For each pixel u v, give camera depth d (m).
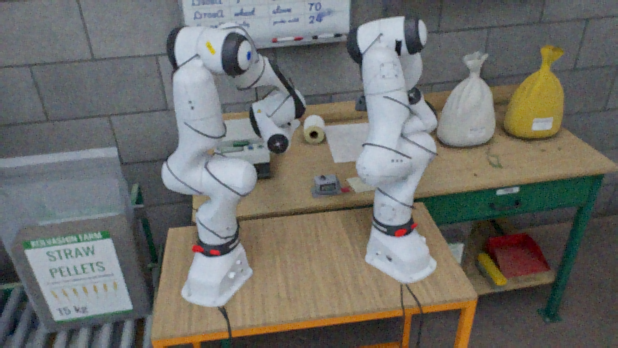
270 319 1.323
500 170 1.917
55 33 1.949
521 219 2.962
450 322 2.403
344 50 2.203
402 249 1.427
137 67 2.075
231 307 1.363
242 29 1.269
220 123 1.218
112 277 1.752
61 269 1.694
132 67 2.071
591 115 2.650
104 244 1.674
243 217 1.721
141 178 2.350
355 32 1.344
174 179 1.284
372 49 1.305
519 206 1.928
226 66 1.153
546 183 1.940
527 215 2.954
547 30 2.338
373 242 1.486
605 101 2.618
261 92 2.235
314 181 1.814
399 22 1.293
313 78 2.246
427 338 2.326
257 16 2.009
